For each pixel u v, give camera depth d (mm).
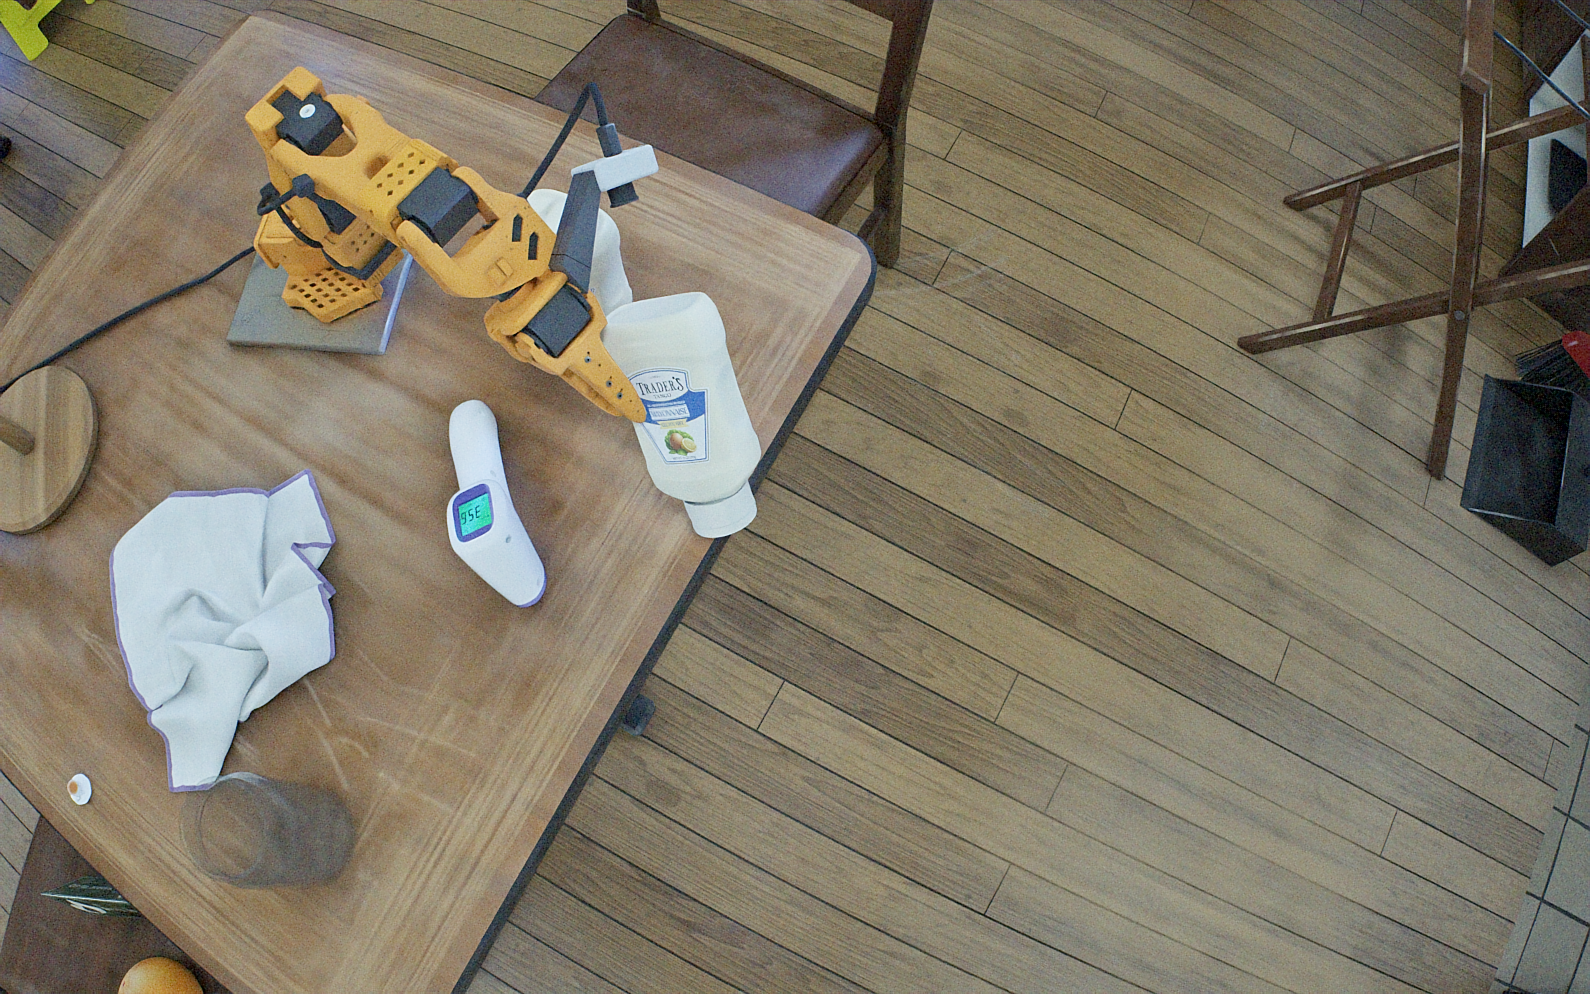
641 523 734
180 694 686
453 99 862
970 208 1695
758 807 1389
